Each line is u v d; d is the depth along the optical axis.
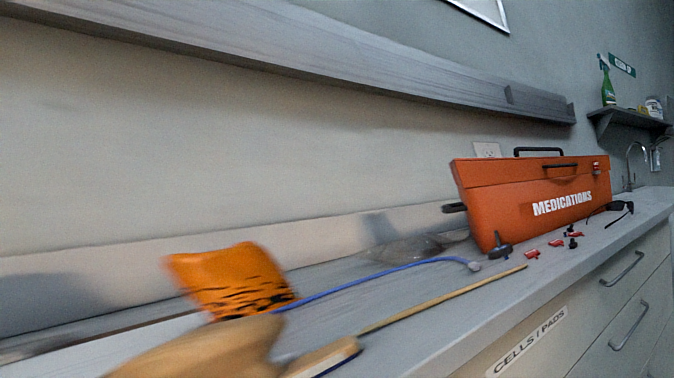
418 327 0.226
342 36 0.470
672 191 1.368
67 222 0.366
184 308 0.355
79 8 0.339
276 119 0.430
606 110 0.898
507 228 0.407
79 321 0.368
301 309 0.299
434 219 0.559
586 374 0.375
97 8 0.342
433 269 0.355
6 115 0.353
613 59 1.158
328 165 0.459
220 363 0.170
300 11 0.445
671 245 0.822
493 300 0.250
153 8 0.386
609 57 1.128
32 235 0.360
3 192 0.353
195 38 0.366
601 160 0.620
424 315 0.243
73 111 0.366
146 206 0.384
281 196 0.434
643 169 1.516
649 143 1.568
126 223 0.380
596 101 1.057
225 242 0.406
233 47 0.379
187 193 0.396
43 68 0.360
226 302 0.282
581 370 0.363
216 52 0.379
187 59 0.396
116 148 0.375
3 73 0.353
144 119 0.382
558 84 0.861
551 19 0.829
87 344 0.302
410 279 0.331
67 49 0.365
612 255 0.396
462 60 0.605
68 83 0.365
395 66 0.513
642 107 1.193
